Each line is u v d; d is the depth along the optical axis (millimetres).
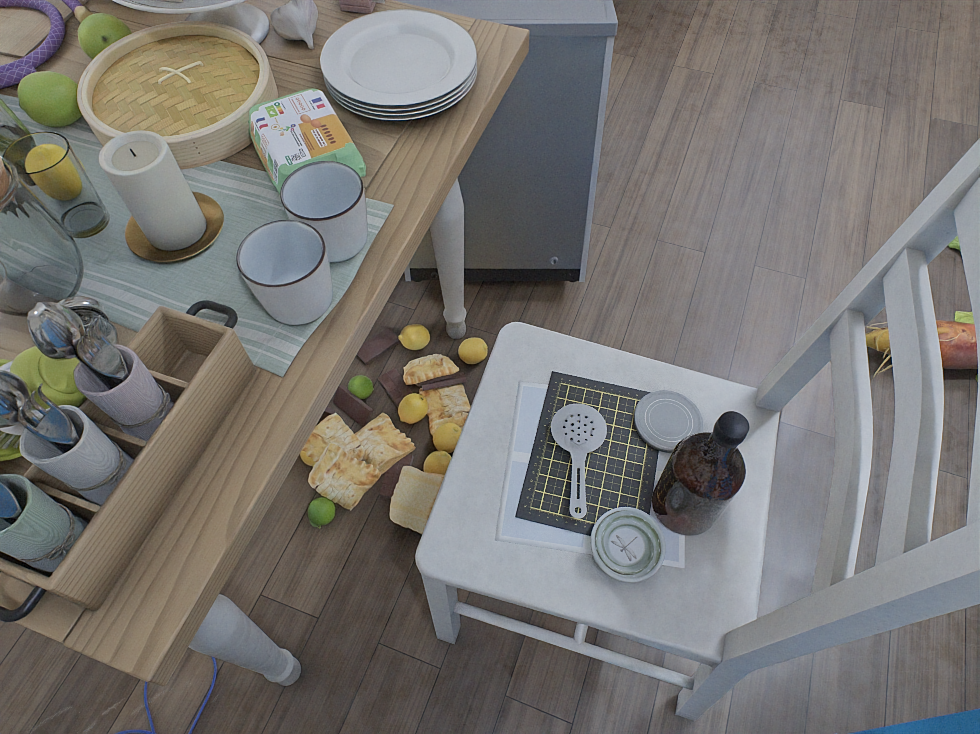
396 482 1450
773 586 1344
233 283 790
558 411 1015
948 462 1478
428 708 1237
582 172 1425
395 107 899
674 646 861
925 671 1265
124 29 962
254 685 1260
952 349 1521
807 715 1228
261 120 844
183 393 629
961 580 482
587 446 985
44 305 527
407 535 1402
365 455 1457
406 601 1334
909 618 563
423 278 1640
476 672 1267
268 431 692
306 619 1319
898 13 2320
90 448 559
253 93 894
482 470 985
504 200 1476
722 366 1607
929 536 563
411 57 963
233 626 914
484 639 1297
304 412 703
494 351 1092
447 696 1247
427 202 856
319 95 868
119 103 893
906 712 1231
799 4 2356
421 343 1601
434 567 913
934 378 641
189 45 950
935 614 541
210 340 691
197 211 805
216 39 968
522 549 925
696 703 1096
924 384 637
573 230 1532
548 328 1669
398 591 1344
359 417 1525
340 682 1261
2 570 549
